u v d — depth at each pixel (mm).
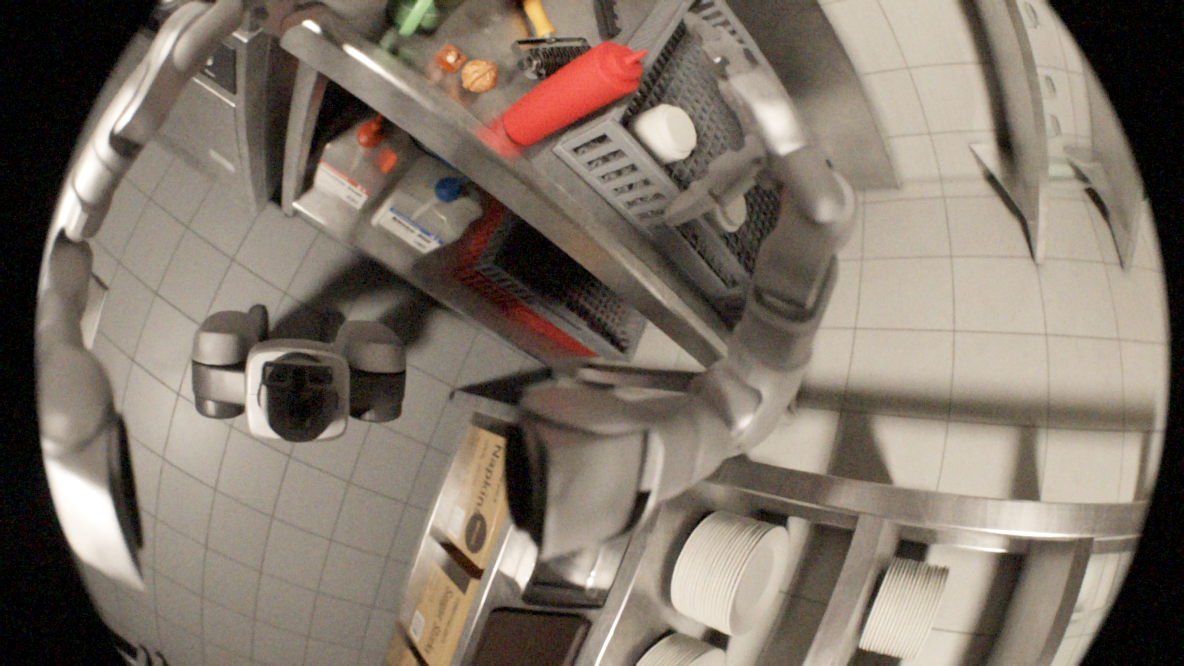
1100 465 302
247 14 173
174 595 577
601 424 204
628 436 211
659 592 623
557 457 180
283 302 929
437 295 1091
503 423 1197
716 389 345
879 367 796
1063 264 485
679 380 1100
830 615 375
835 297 947
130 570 54
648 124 506
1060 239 496
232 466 817
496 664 781
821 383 884
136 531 73
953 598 468
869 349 830
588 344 1238
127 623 340
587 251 522
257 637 773
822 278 250
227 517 787
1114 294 336
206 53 110
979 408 590
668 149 517
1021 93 314
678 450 245
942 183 809
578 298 1217
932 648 442
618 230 545
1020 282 581
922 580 380
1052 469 409
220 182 603
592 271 569
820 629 373
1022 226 596
